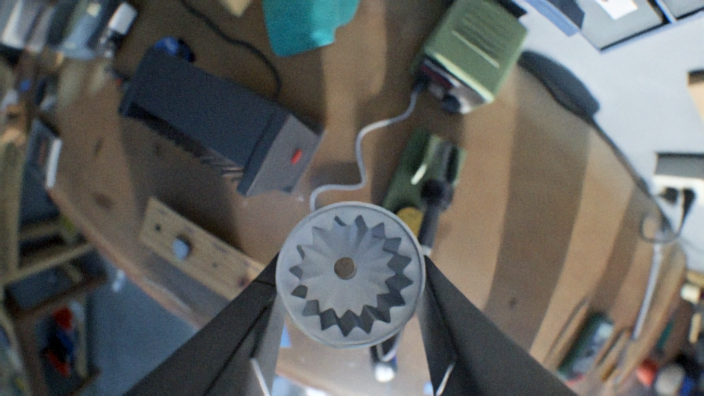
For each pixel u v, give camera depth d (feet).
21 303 2.834
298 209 1.300
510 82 1.244
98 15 0.942
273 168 0.780
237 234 1.308
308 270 0.346
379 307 0.340
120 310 4.466
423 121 1.263
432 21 1.213
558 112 1.259
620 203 1.313
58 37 0.930
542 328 1.383
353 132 1.266
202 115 0.660
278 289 0.270
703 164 0.628
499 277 1.342
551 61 1.107
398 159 1.280
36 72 1.155
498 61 0.925
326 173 1.283
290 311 0.273
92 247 4.170
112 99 1.226
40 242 3.398
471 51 0.922
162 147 1.261
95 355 4.632
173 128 0.895
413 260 0.296
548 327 1.384
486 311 1.361
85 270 4.036
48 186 1.218
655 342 1.542
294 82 1.240
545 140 1.274
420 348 1.378
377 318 0.292
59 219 3.667
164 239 1.159
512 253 1.330
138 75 0.643
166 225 1.152
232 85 0.655
